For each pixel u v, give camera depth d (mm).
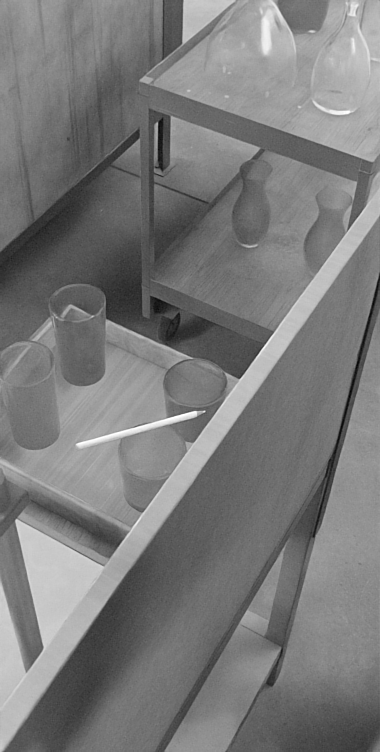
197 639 932
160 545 656
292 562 1516
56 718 600
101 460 1213
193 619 872
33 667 566
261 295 2348
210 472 700
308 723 1855
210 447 686
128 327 2588
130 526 1104
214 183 3055
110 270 2746
